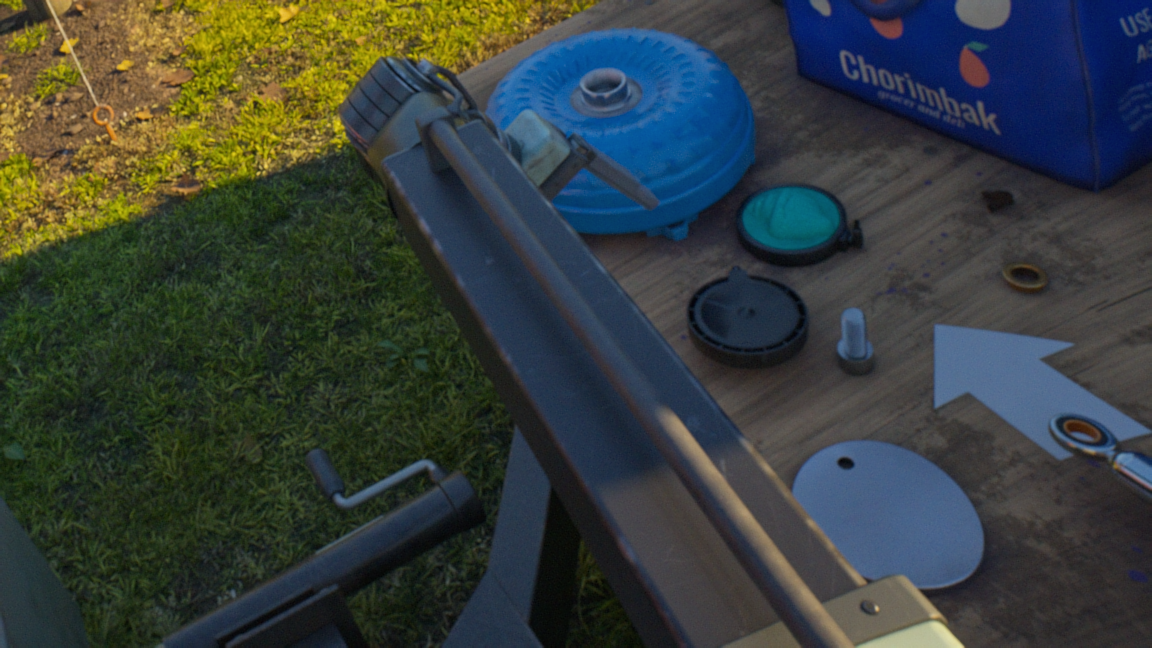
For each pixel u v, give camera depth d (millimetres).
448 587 1529
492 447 1698
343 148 2511
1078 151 1033
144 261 2388
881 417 923
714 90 1194
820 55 1274
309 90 2745
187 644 1133
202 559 1713
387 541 1163
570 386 520
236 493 1802
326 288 2123
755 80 1359
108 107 2873
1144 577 790
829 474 887
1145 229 998
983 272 1008
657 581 424
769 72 1363
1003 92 1058
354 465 1766
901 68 1161
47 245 2573
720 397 1000
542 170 855
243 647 1082
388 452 1765
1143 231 997
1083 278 972
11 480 1988
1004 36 1037
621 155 1161
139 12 3495
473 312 586
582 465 482
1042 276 971
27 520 1894
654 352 520
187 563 1713
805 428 941
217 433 1916
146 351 2138
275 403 1934
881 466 877
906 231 1080
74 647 944
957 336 961
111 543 1791
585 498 473
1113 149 1023
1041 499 834
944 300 998
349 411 1863
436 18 2831
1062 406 884
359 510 1694
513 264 601
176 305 2235
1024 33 1020
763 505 435
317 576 1153
